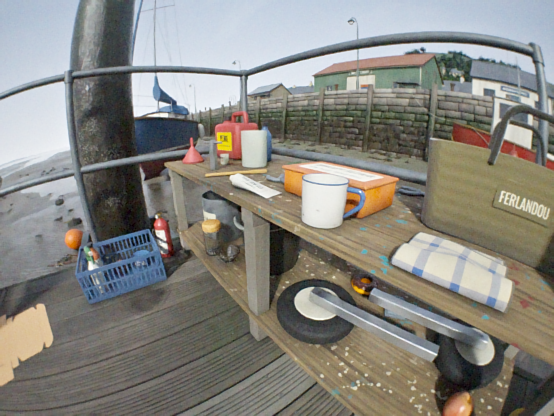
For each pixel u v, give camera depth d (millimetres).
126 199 1253
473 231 308
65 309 747
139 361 604
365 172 510
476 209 295
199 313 840
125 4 823
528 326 130
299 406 503
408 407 356
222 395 532
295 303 639
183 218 1214
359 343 556
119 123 1096
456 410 267
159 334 722
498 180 252
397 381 428
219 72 1175
